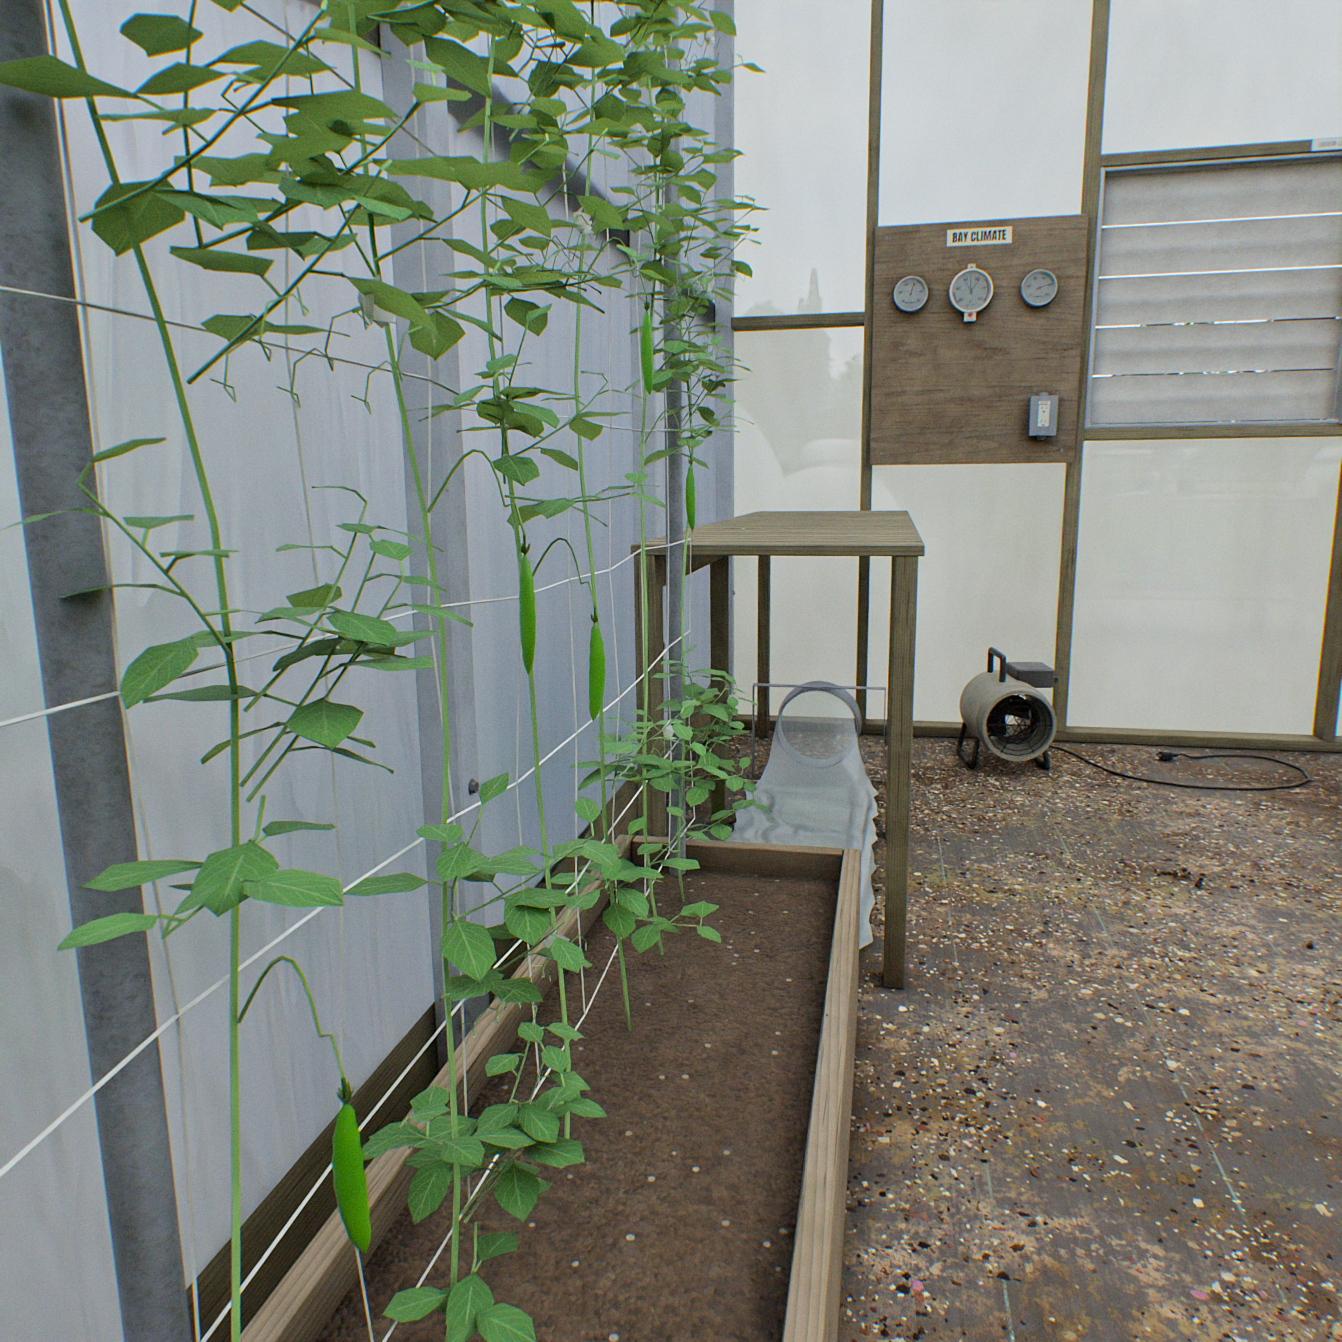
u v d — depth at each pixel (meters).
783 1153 1.011
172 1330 0.484
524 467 0.746
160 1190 0.472
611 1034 1.222
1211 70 3.196
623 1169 0.987
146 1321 0.477
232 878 0.416
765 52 3.451
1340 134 3.157
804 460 3.665
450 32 0.666
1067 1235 1.254
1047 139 3.324
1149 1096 1.532
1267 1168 1.370
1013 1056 1.641
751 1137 1.030
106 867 0.438
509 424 0.794
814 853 1.707
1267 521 3.392
